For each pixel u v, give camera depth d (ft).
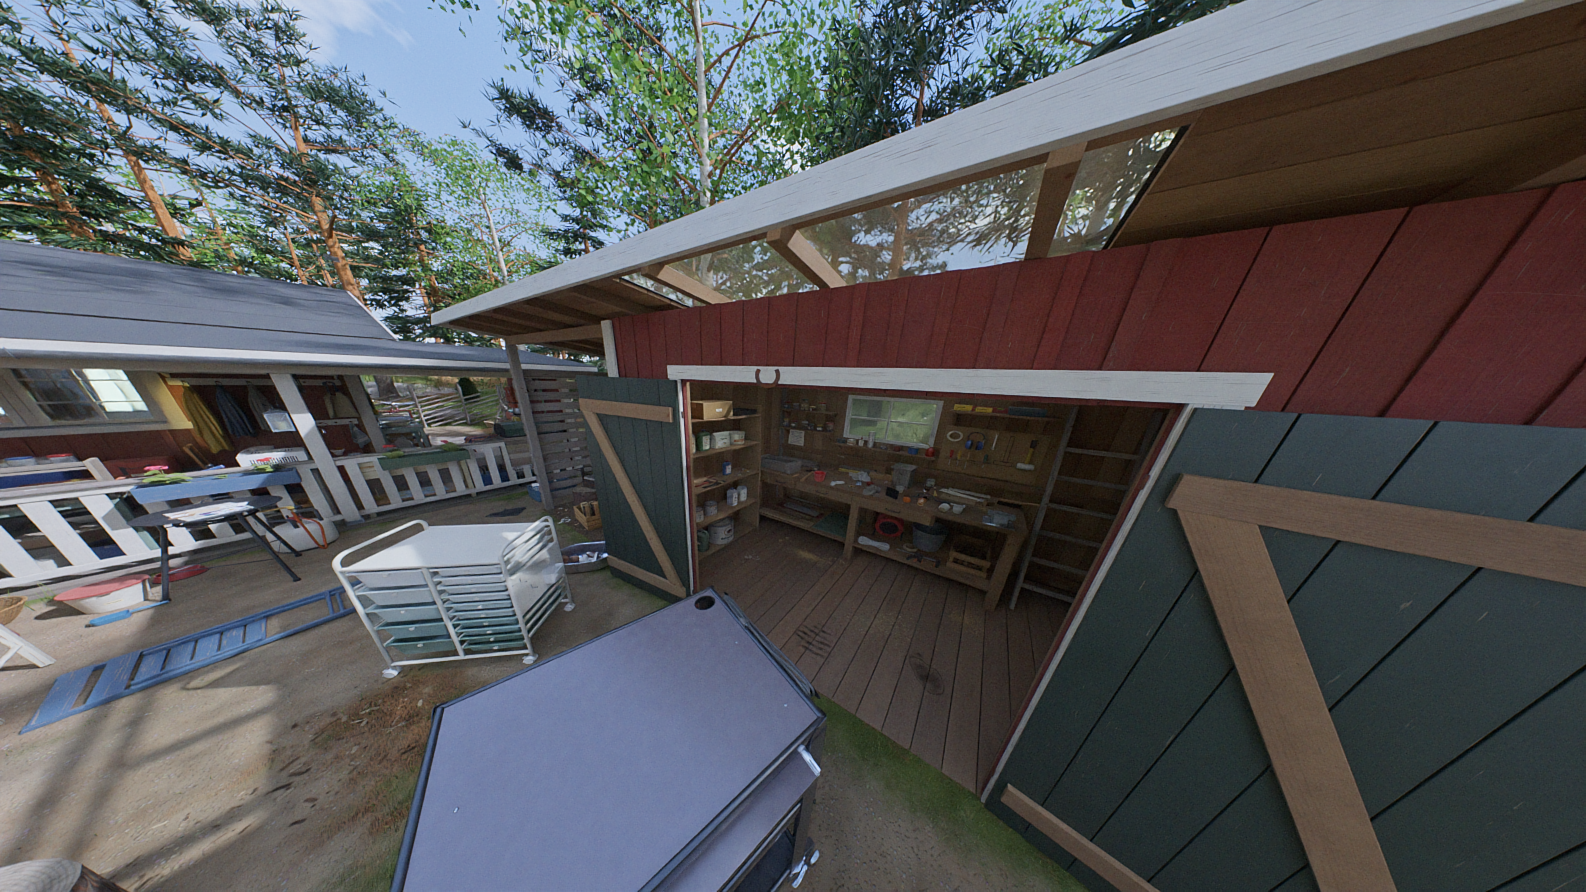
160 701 4.512
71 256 12.901
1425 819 1.782
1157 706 2.441
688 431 5.274
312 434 8.679
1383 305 1.630
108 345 6.022
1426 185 1.606
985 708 4.852
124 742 4.020
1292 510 1.800
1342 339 1.719
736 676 2.508
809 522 9.666
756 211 2.264
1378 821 1.888
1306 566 1.851
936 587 7.709
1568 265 1.374
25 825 3.286
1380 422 1.607
